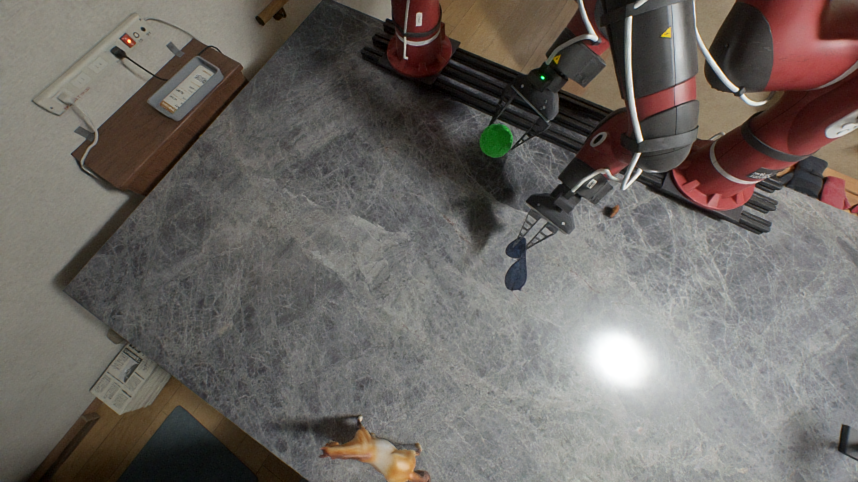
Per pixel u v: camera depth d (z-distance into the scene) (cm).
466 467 65.9
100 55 86.6
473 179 86.0
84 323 124.6
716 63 53.1
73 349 126.2
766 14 45.7
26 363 113.5
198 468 141.9
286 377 72.5
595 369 70.6
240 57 124.4
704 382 69.0
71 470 143.8
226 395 71.8
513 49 208.7
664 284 75.7
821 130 54.8
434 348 73.2
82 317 122.7
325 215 84.4
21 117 81.8
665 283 75.7
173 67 102.6
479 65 94.8
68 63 84.1
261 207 85.8
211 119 104.7
